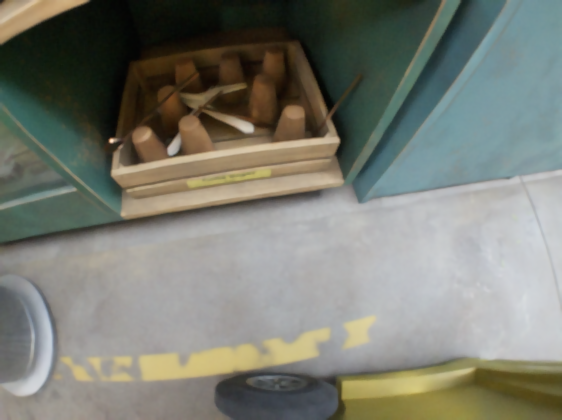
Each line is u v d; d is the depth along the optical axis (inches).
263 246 22.69
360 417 12.23
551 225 25.25
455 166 20.13
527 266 23.02
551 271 22.87
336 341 20.09
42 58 9.00
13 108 7.45
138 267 21.39
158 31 24.38
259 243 22.77
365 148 15.86
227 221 23.33
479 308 21.28
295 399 12.33
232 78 19.52
